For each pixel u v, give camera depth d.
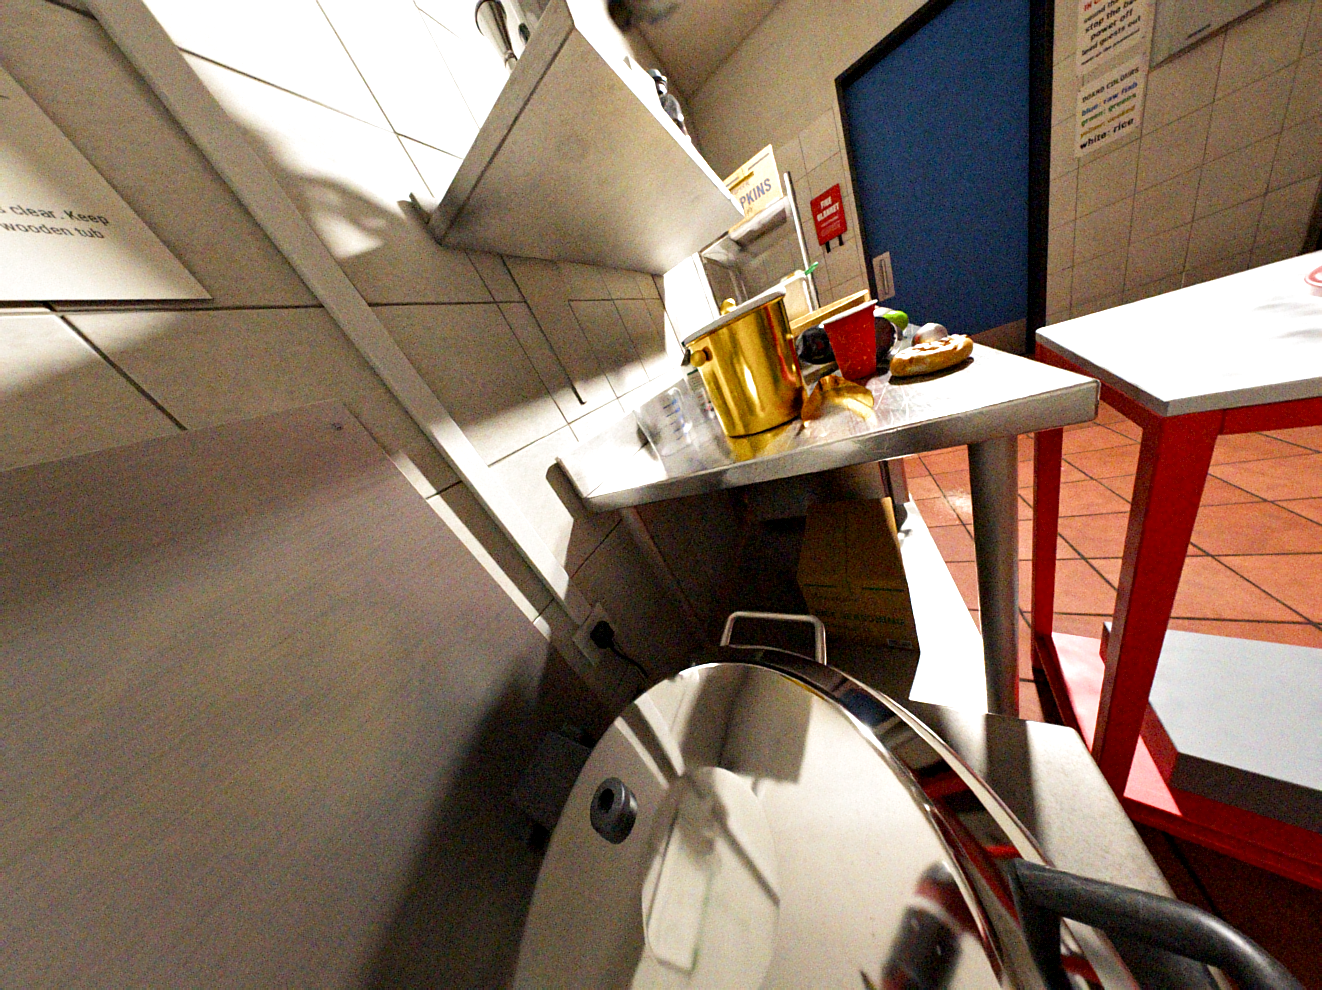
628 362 0.851
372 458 0.351
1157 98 1.434
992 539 0.359
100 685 0.209
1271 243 1.506
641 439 0.789
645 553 0.650
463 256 0.501
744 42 1.838
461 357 0.466
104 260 0.241
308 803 0.270
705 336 0.436
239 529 0.268
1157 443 0.247
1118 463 1.090
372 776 0.304
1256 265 1.552
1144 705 0.358
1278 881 0.426
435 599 0.375
